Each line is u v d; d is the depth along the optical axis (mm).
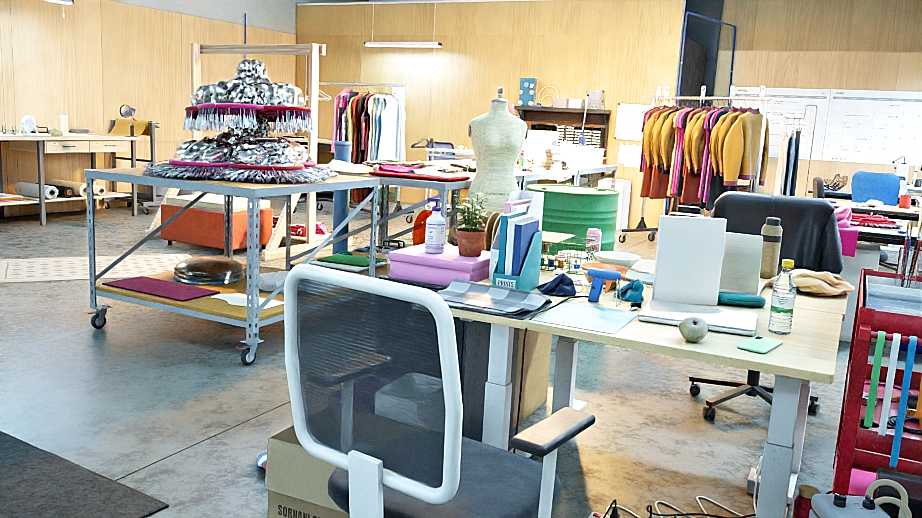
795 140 6999
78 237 7444
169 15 10029
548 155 6592
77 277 5761
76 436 3071
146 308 5023
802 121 10896
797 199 3816
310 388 1690
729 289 2822
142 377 3765
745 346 2106
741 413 3710
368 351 1558
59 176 8939
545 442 1553
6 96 8276
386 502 1713
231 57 11080
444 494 1503
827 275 2844
